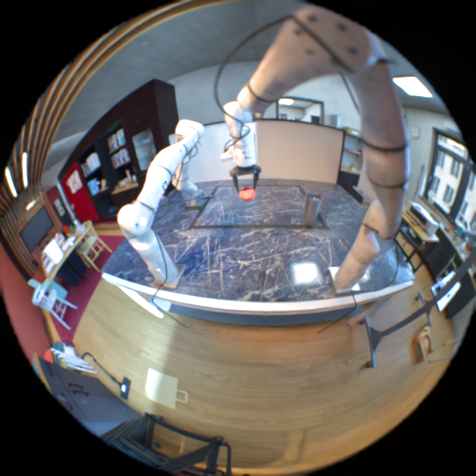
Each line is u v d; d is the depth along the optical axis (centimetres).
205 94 165.8
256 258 59.2
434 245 32.3
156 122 106.4
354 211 83.1
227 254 62.3
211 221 83.6
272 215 83.5
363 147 13.1
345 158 210.4
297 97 152.3
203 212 93.1
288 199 99.0
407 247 133.8
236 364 80.0
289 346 86.9
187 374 71.4
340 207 87.8
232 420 40.1
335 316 79.7
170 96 104.3
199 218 87.6
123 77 56.8
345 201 95.4
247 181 135.1
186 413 41.7
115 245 203.8
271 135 108.5
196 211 95.3
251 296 46.1
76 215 232.5
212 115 197.7
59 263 69.4
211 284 51.0
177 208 103.0
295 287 46.8
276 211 86.7
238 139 31.7
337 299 40.2
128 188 167.9
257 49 72.7
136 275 54.9
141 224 32.6
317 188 115.8
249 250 63.1
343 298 39.8
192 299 46.6
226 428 33.4
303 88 136.2
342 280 40.9
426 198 97.4
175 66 92.1
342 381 49.6
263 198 102.1
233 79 142.3
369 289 38.9
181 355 84.3
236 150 36.9
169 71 101.7
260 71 9.9
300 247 61.6
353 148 190.1
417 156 85.2
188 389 60.6
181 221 87.2
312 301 41.8
